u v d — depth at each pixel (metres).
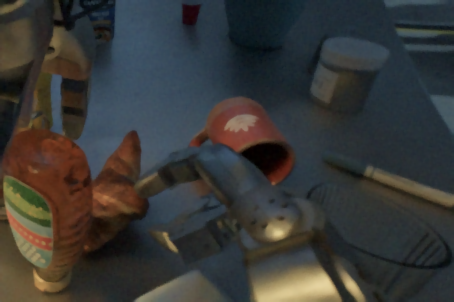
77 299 0.407
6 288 0.420
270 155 0.546
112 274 0.430
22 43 0.210
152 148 0.607
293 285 0.207
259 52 0.874
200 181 0.544
